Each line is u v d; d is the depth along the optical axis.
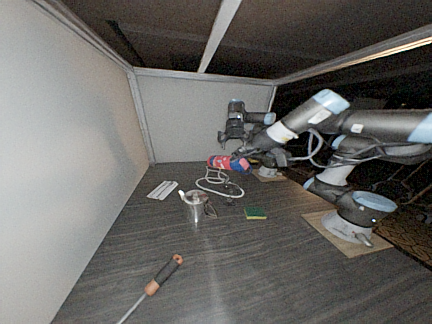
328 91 0.220
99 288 0.307
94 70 0.441
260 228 0.483
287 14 1.049
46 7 0.263
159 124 0.914
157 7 1.033
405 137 0.205
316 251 0.407
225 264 0.364
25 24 0.249
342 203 0.430
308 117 0.249
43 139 0.266
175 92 0.826
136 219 0.506
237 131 0.503
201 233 0.456
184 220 0.508
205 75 0.775
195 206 0.450
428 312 0.285
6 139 0.211
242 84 0.874
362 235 0.403
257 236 0.451
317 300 0.298
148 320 0.262
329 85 3.127
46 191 0.265
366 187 1.921
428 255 0.980
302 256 0.391
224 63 2.677
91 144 0.402
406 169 2.307
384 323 0.268
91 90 0.419
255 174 0.892
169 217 0.521
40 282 0.244
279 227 0.490
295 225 0.502
